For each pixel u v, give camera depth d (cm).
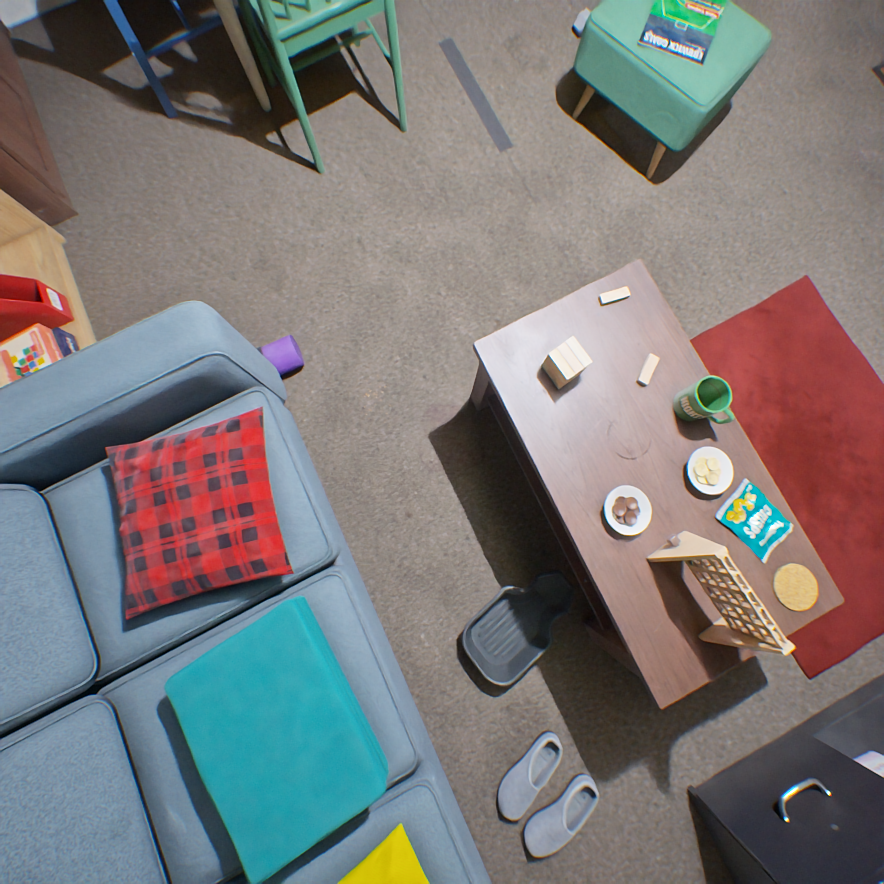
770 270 156.0
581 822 123.0
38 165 145.5
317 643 89.1
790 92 167.9
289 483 102.3
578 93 168.5
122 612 96.9
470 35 173.2
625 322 106.6
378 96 168.9
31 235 150.5
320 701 84.5
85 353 89.7
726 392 94.7
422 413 148.4
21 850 67.9
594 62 140.8
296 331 153.5
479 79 169.8
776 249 157.3
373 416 148.4
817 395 147.7
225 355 94.2
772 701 133.1
